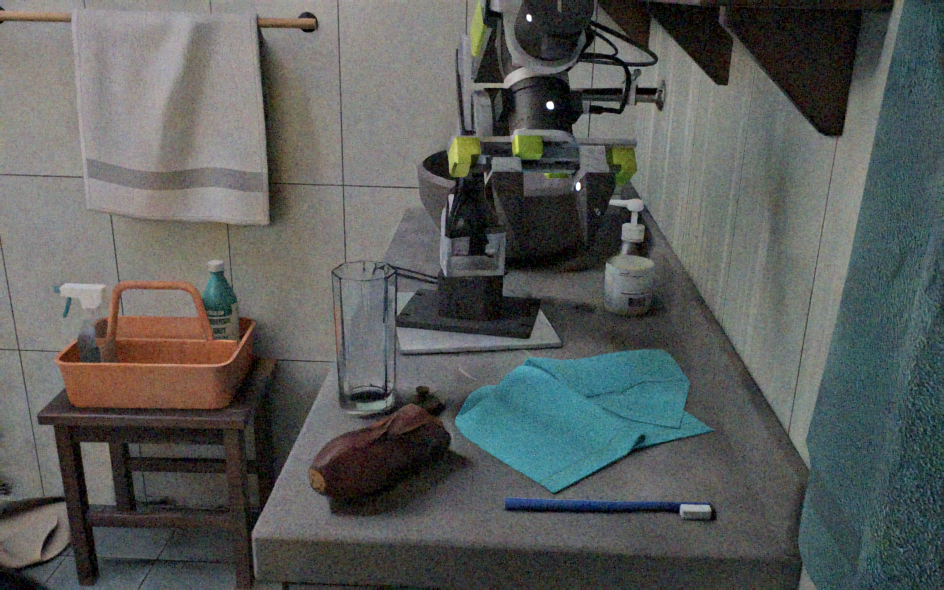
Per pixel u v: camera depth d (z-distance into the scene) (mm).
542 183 1607
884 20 580
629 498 765
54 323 1881
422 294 1208
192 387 1616
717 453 843
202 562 1845
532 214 1276
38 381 1931
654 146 1459
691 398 956
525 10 651
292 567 713
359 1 1628
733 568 695
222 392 1628
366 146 1721
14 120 1732
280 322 1858
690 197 1164
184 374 1604
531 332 1104
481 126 888
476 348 1061
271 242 1798
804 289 714
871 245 463
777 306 782
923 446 391
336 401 929
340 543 703
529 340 1079
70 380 1607
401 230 1586
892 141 444
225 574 1809
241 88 1604
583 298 1259
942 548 392
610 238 1568
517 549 698
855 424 487
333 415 899
